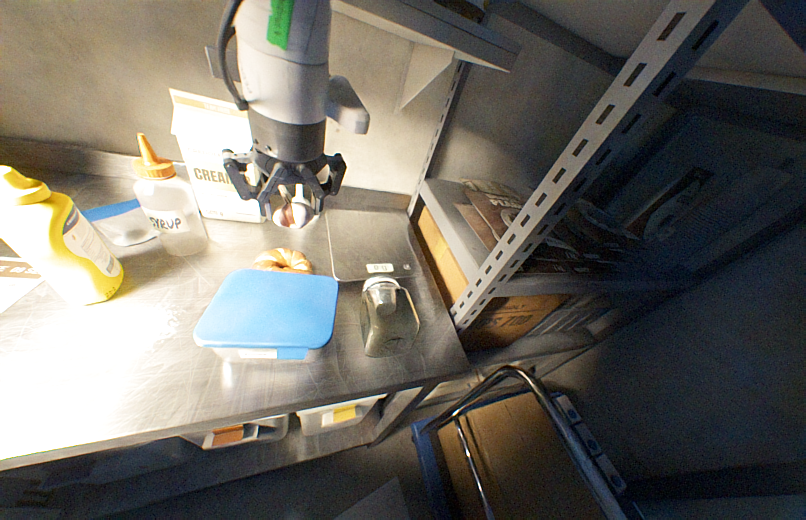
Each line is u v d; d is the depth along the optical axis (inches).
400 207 31.17
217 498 29.68
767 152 28.89
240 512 29.38
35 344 11.46
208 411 11.41
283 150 9.26
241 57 7.29
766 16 10.85
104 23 15.83
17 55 15.87
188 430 11.43
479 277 17.63
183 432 11.45
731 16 7.98
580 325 39.03
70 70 16.88
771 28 11.52
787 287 27.25
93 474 18.52
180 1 15.97
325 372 14.13
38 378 10.64
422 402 41.15
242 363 13.28
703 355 32.83
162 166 13.76
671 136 33.33
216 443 20.78
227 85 7.02
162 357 12.47
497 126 27.73
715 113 29.64
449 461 32.90
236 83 19.53
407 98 21.08
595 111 10.68
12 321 11.85
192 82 18.84
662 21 8.69
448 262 25.10
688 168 35.01
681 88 27.09
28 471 17.09
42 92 17.27
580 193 12.35
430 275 23.22
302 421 26.86
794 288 26.85
